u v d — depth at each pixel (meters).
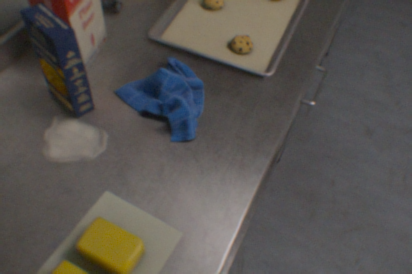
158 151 0.849
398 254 1.706
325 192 1.863
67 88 0.816
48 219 0.748
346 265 1.665
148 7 1.140
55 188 0.786
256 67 1.011
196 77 0.980
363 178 1.920
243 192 0.800
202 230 0.748
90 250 0.674
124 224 0.747
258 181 0.817
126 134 0.872
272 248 1.690
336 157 1.985
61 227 0.740
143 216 0.759
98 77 0.969
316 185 1.883
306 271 1.641
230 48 1.049
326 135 2.064
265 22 1.119
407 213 1.822
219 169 0.829
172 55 1.029
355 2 2.757
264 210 1.792
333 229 1.756
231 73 1.000
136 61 1.009
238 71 1.006
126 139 0.864
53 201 0.770
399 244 1.733
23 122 0.878
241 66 0.985
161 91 0.911
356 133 2.081
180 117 0.854
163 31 1.080
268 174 1.666
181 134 0.867
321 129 2.086
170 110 0.884
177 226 0.750
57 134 0.863
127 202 0.774
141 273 0.696
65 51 0.758
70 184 0.793
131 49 1.034
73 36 0.751
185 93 0.930
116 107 0.916
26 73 0.964
